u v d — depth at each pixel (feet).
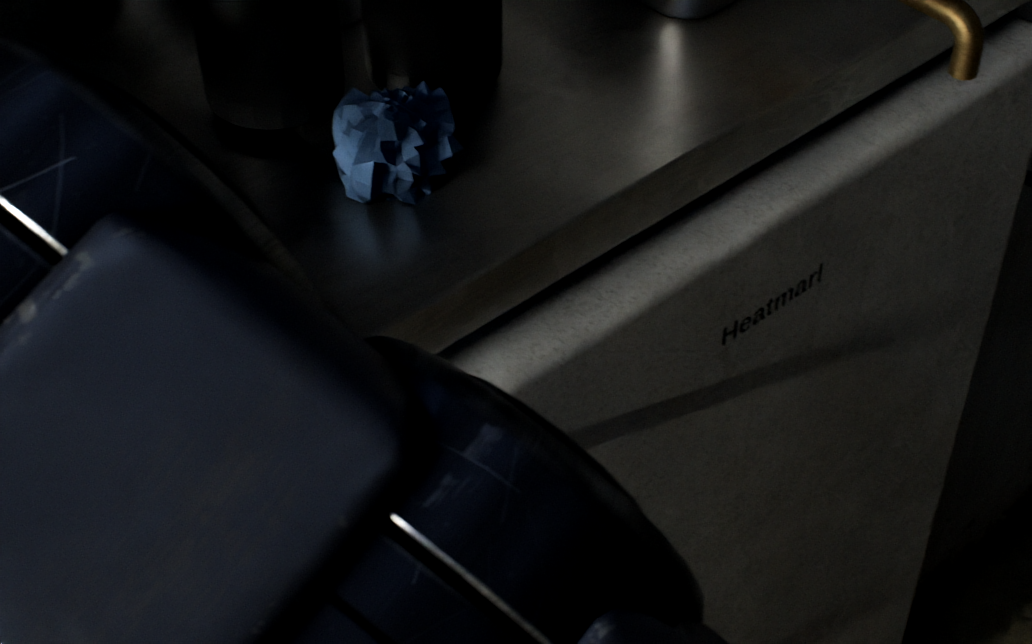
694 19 3.052
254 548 0.508
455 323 2.528
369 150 2.561
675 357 2.904
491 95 2.868
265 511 0.510
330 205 2.636
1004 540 5.868
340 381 0.524
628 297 2.733
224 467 0.511
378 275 2.505
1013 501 5.380
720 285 2.878
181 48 2.988
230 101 2.716
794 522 3.708
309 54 2.670
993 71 3.235
